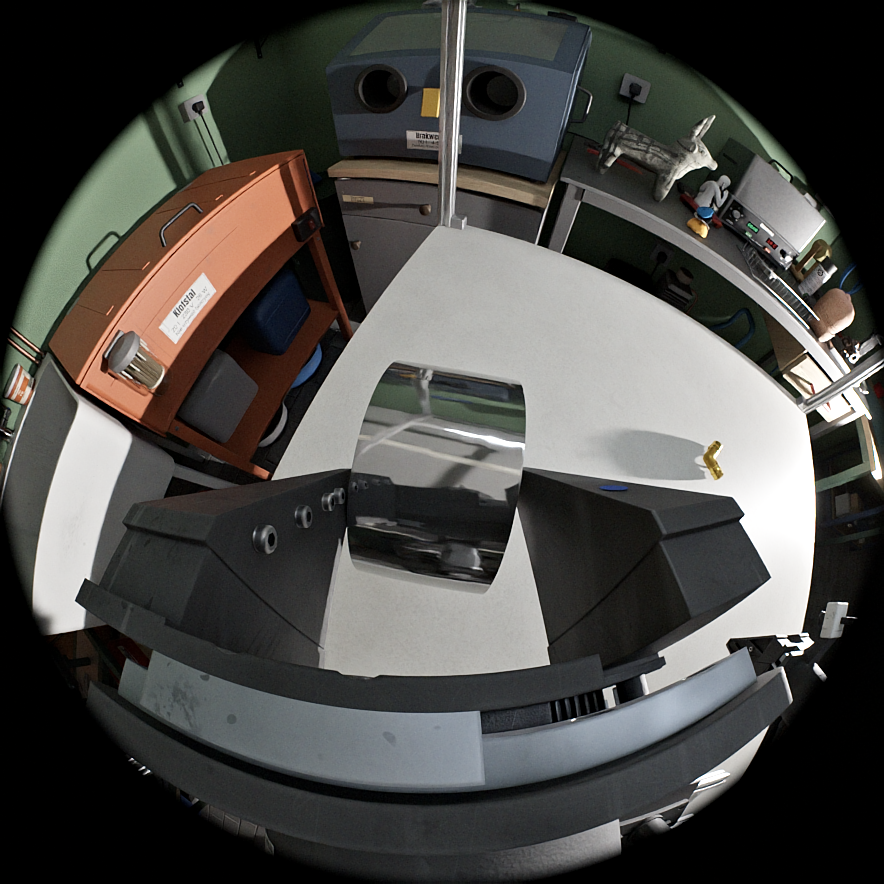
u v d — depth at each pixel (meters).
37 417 0.317
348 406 0.420
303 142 0.906
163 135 0.341
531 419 0.420
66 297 0.349
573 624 0.065
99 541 0.354
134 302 0.338
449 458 0.113
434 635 0.323
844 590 0.808
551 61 0.258
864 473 0.371
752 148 0.307
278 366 1.041
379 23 0.257
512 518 0.110
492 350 0.458
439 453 0.113
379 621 0.327
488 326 0.474
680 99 0.327
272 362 1.047
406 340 0.460
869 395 0.417
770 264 0.479
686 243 0.459
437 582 0.129
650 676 0.292
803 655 0.100
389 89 0.543
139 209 0.455
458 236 0.562
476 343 0.461
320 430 0.407
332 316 1.122
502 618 0.331
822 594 0.854
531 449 0.405
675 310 0.525
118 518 0.412
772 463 0.408
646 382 0.451
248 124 0.603
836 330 0.309
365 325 0.470
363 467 0.112
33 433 0.308
